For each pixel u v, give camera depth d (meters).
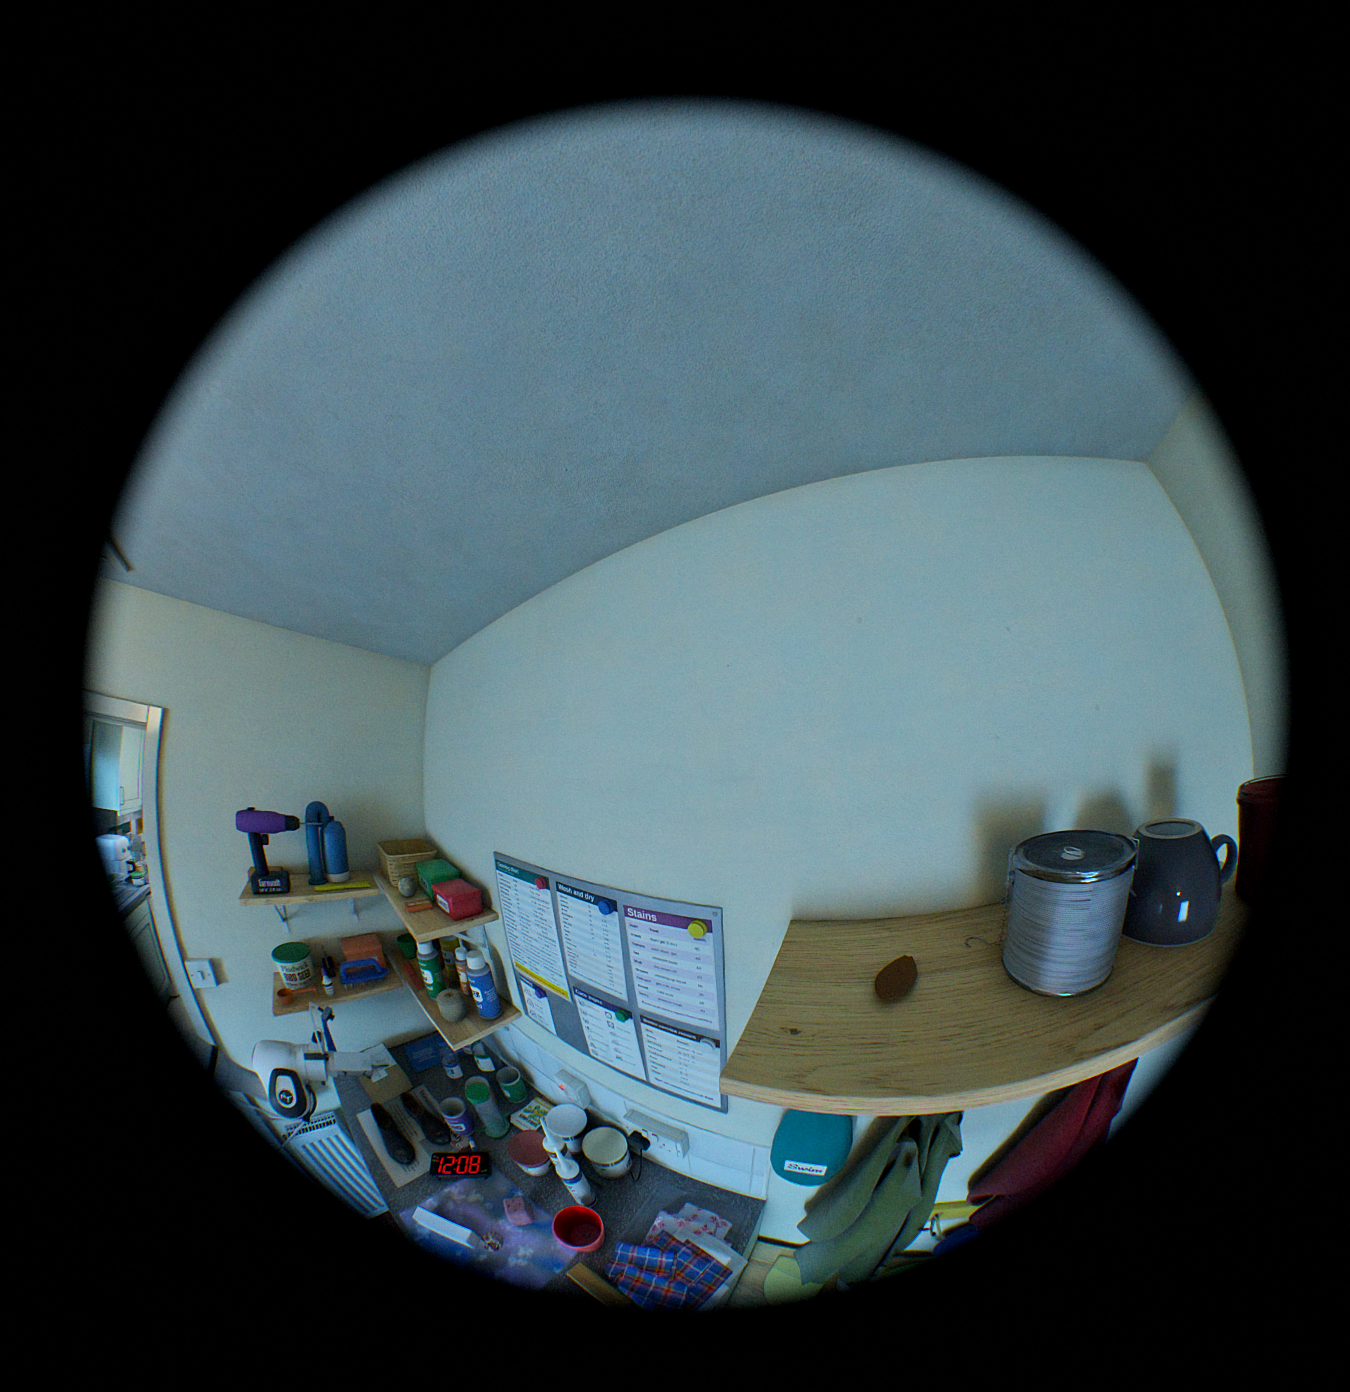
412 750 0.871
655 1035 0.347
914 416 0.234
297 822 0.384
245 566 0.209
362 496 0.256
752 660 0.393
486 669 0.716
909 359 0.163
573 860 0.482
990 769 0.240
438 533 0.394
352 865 0.572
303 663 0.522
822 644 0.354
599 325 0.159
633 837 0.434
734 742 0.388
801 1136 0.156
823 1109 0.073
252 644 0.354
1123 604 0.145
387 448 0.209
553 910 0.482
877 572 0.330
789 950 0.247
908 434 0.264
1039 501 0.212
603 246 0.080
